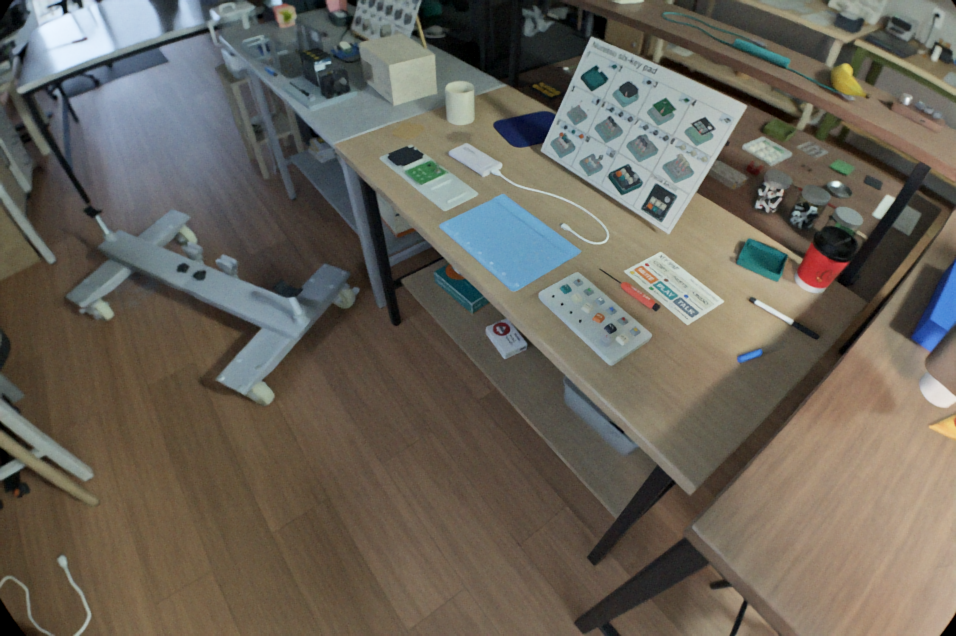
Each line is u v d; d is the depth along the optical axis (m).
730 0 3.068
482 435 1.576
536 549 1.344
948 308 0.667
